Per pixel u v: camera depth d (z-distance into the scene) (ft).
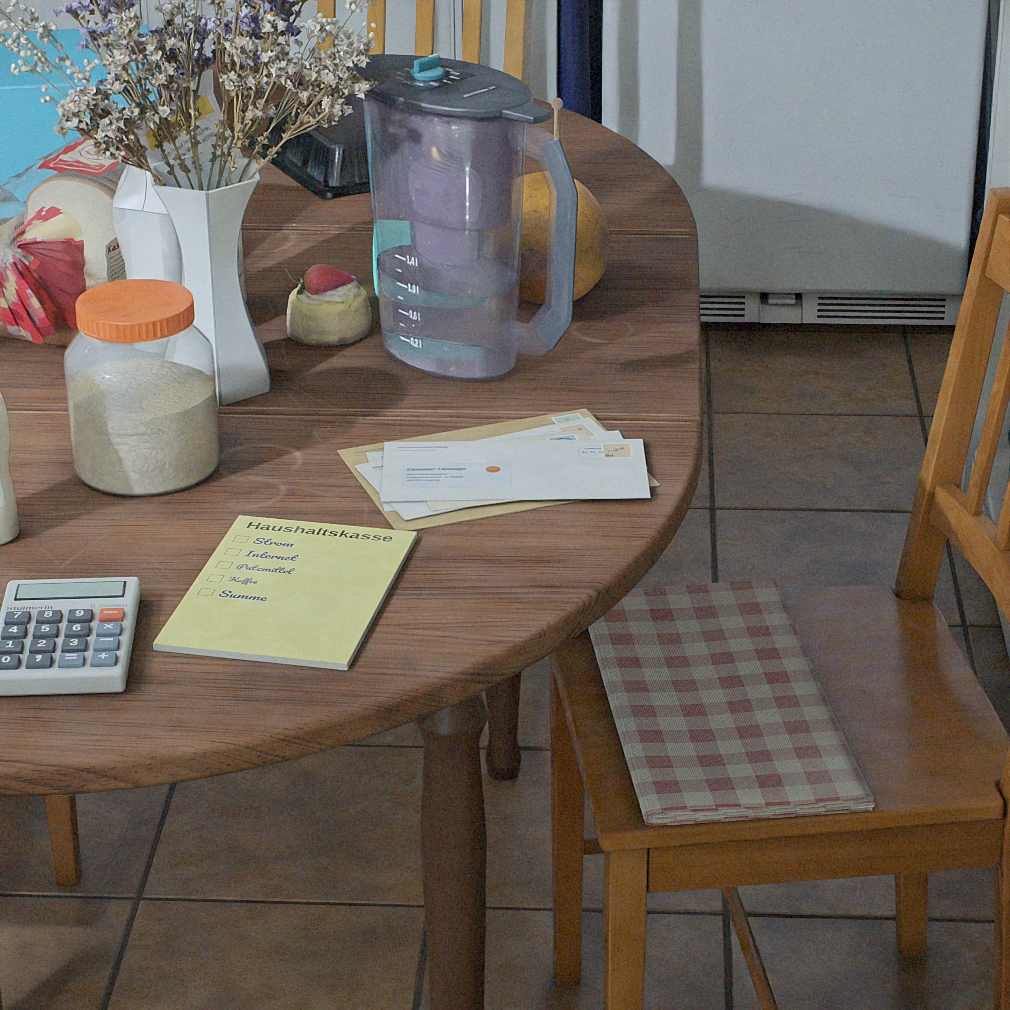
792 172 13.537
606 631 8.158
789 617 8.245
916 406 13.269
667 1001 8.920
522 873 9.605
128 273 7.709
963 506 8.115
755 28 13.195
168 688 6.052
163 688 6.052
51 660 6.030
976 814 7.365
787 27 13.183
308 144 9.184
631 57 13.301
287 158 9.310
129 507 6.889
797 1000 8.919
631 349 7.808
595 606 6.456
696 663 8.005
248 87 7.114
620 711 7.733
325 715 5.941
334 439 7.256
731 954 9.161
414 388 7.565
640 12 13.190
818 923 9.315
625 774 7.504
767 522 12.119
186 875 9.611
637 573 6.631
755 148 13.488
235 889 9.529
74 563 6.609
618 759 7.576
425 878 7.540
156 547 6.684
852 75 13.279
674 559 11.800
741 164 13.532
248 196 7.285
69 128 6.981
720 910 9.389
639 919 7.414
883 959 9.122
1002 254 7.840
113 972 9.099
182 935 9.279
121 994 8.977
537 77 13.717
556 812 8.643
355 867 9.648
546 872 9.609
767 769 7.440
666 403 7.458
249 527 6.738
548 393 7.526
